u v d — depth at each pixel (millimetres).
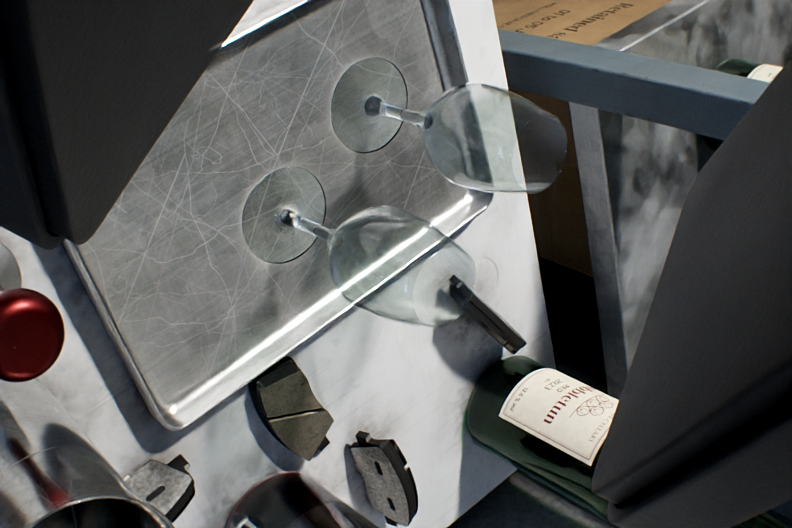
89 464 483
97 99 60
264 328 676
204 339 647
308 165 660
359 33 655
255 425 699
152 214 596
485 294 815
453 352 810
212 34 76
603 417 757
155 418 632
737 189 67
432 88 710
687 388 58
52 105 54
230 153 619
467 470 868
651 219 853
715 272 63
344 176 682
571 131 902
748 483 54
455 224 743
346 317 725
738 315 55
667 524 63
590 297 1184
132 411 630
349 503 784
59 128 57
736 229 63
